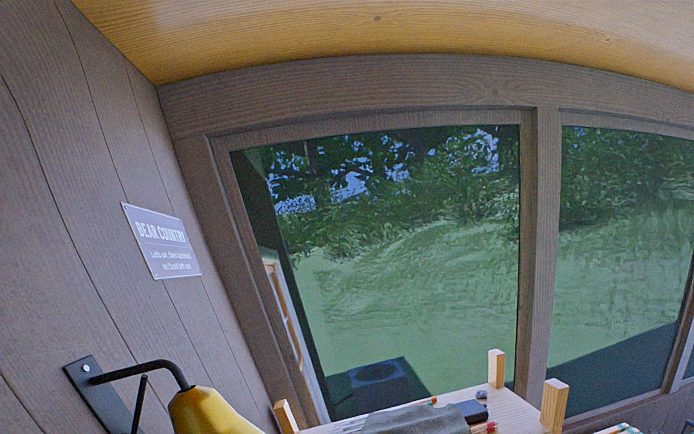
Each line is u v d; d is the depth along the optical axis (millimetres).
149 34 401
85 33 325
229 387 701
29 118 239
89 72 336
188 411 323
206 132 639
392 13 499
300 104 660
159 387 436
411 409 1028
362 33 554
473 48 651
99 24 344
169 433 434
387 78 671
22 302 234
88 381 300
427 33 579
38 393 240
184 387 334
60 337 276
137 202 460
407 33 572
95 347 324
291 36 523
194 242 675
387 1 461
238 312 863
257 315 881
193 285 627
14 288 226
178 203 622
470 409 940
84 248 327
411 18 521
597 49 635
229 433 354
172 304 525
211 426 339
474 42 625
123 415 343
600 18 499
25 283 239
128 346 385
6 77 214
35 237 254
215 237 756
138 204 463
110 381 311
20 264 234
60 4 287
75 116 313
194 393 333
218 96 608
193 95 593
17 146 226
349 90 668
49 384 254
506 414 950
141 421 379
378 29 547
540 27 559
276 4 421
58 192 288
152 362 313
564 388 764
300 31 513
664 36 527
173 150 632
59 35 279
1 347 208
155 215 512
